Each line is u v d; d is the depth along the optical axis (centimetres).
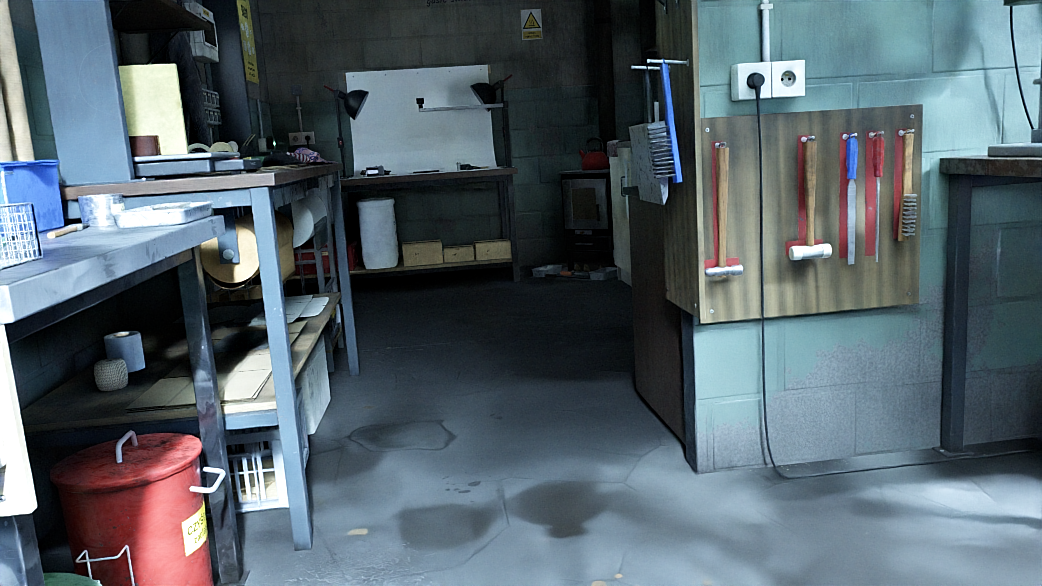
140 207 166.9
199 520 164.9
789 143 208.0
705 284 211.7
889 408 226.0
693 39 192.6
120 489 151.0
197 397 173.1
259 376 209.5
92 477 152.0
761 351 218.8
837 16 205.8
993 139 216.3
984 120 215.1
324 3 576.7
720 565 175.2
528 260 624.7
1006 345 226.9
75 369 237.4
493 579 175.7
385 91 584.0
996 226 220.6
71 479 152.2
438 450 253.3
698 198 199.2
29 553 92.8
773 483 213.9
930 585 162.5
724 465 223.0
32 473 207.7
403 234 610.3
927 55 210.4
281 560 190.2
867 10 206.5
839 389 223.4
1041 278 224.6
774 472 220.7
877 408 225.6
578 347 368.2
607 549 185.3
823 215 212.3
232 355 234.4
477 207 613.4
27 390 208.8
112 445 168.3
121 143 173.8
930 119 213.2
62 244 126.7
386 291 552.0
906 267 217.4
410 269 545.8
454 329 421.8
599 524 197.6
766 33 202.3
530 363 346.7
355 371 344.7
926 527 185.6
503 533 196.2
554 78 603.9
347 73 579.0
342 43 582.6
